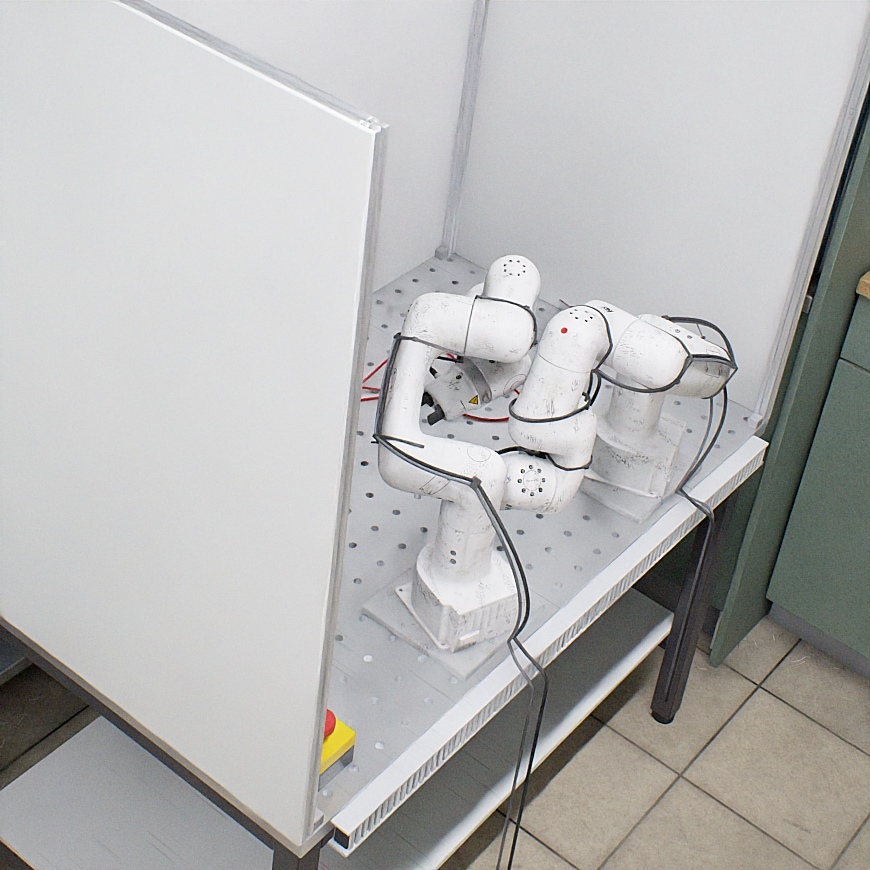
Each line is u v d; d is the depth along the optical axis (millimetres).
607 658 3045
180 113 1629
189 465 1868
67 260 1852
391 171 2879
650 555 2558
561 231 2960
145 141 1681
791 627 3480
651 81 2711
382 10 2647
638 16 2676
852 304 3008
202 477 1861
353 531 2501
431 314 2260
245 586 1896
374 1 2619
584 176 2877
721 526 2941
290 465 1751
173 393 1830
